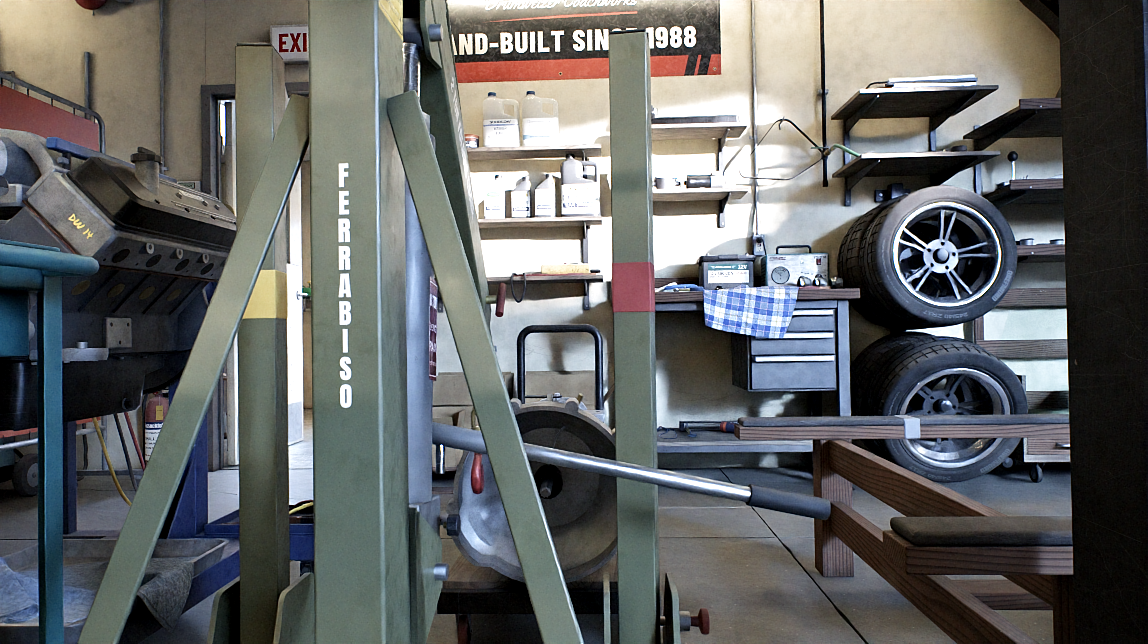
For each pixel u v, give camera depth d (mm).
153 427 4152
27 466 3656
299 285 5425
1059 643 1116
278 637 1222
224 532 2229
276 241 1291
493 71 4269
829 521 2334
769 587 2248
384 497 788
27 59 4405
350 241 789
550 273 4028
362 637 783
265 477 1272
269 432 1273
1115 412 837
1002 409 3440
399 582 839
